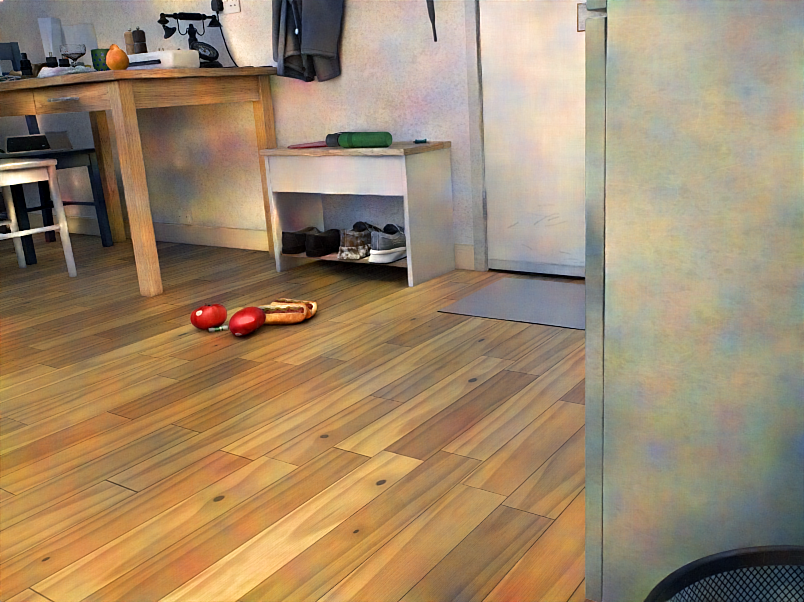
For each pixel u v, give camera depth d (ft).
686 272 2.109
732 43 1.902
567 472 4.239
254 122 10.398
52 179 9.630
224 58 10.414
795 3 1.805
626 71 2.064
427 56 8.637
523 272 8.619
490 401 5.250
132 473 4.546
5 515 4.162
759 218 1.968
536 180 8.264
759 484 2.143
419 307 7.603
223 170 10.977
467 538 3.682
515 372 5.745
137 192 8.395
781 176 1.915
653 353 2.222
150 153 11.799
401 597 3.285
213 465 4.582
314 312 7.480
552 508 3.893
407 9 8.630
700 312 2.115
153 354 6.687
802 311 1.966
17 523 4.073
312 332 7.022
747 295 2.033
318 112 9.727
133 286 9.251
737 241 2.013
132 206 8.444
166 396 5.708
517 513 3.868
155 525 3.969
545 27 7.784
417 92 8.829
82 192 13.075
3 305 8.731
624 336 2.260
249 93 9.601
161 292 8.790
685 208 2.067
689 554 2.318
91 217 13.079
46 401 5.760
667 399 2.233
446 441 4.701
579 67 7.690
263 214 10.744
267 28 9.854
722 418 2.155
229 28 10.225
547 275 8.458
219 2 10.094
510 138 8.313
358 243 8.706
